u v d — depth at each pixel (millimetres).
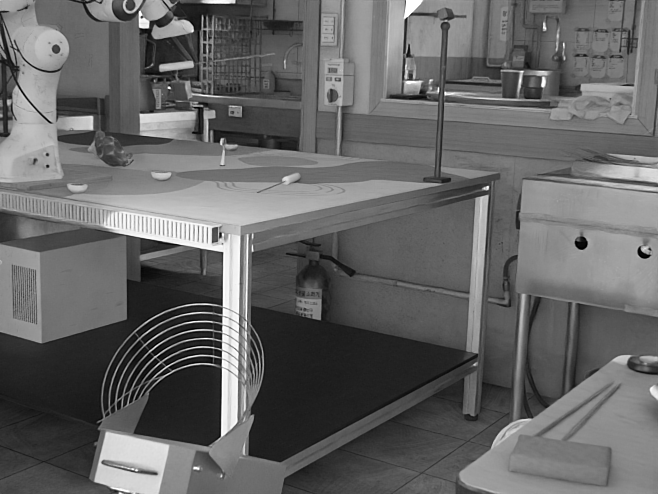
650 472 1178
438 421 3308
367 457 3000
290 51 6750
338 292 4011
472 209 3633
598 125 3319
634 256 2798
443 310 3759
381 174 3050
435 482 2843
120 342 3258
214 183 2743
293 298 4838
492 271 3625
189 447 1676
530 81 3770
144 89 4749
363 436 3160
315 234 2386
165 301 3785
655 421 1343
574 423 1326
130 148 3541
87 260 3334
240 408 2233
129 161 3169
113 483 1657
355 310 3978
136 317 3555
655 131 3235
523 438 1211
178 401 2745
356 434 2677
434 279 3761
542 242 2942
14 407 3309
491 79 8984
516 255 3503
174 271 5319
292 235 2310
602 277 2858
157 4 2868
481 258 3209
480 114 3546
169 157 3310
